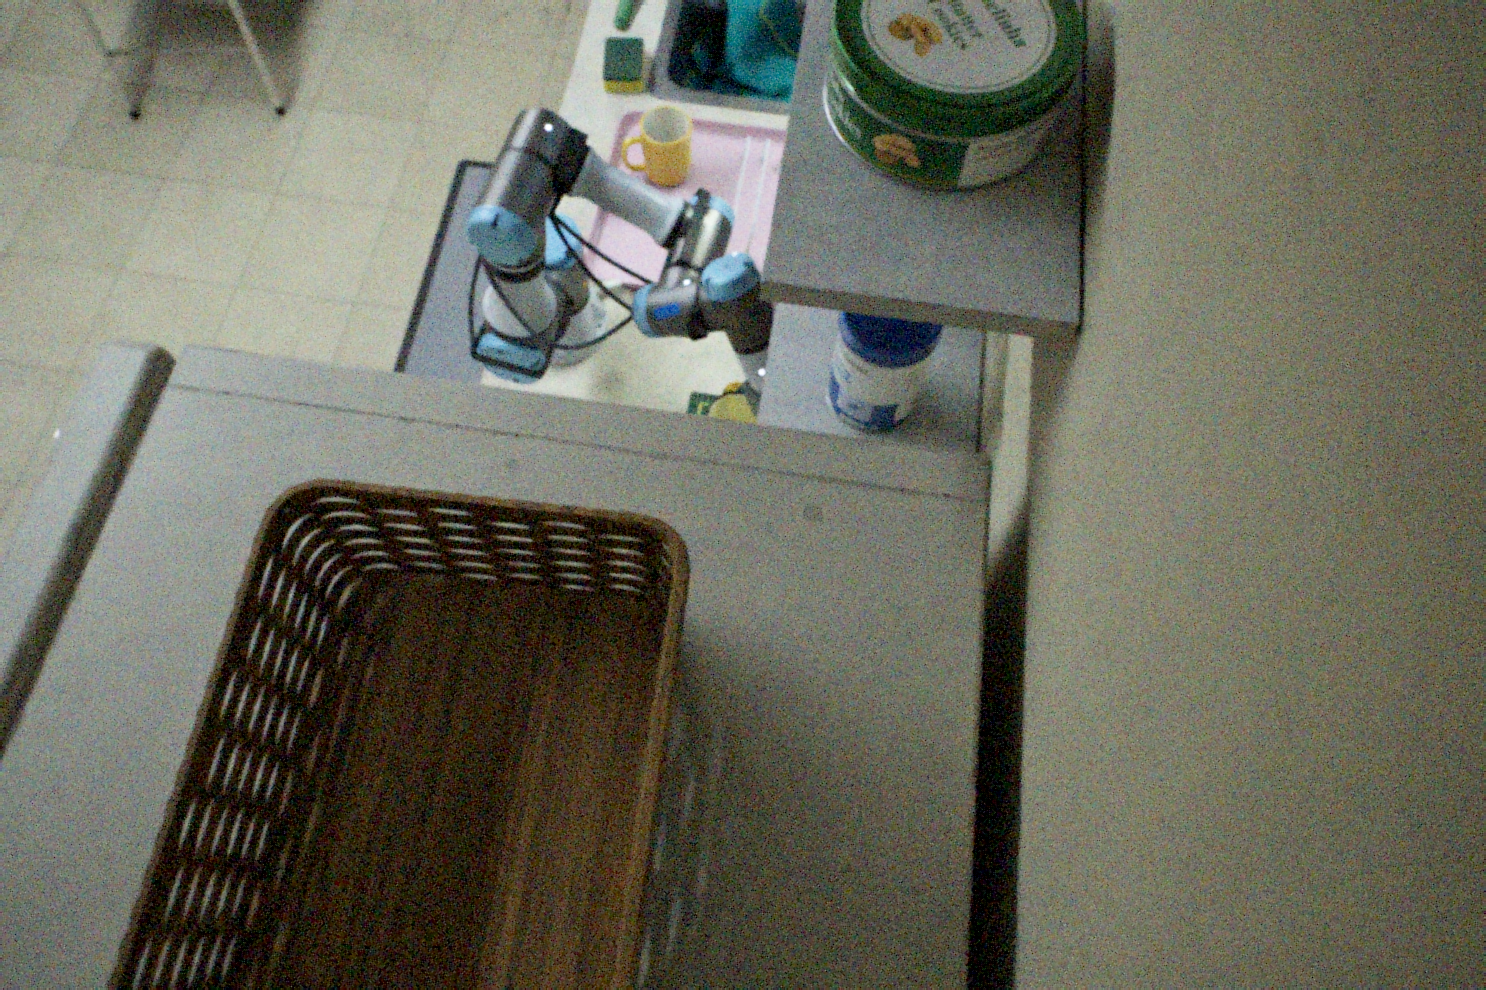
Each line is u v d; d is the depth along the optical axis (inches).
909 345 34.07
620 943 20.18
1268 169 16.65
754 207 67.12
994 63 26.38
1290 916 12.87
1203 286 18.70
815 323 40.39
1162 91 22.70
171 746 25.32
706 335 49.87
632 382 61.67
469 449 28.88
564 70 120.78
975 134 26.17
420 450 28.83
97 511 28.30
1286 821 13.28
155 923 20.55
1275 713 13.95
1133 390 21.76
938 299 26.51
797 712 26.03
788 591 27.36
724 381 61.84
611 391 61.38
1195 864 15.70
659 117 66.10
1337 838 12.10
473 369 103.44
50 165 113.24
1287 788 13.37
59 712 25.60
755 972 23.54
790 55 81.14
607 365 62.12
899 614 27.16
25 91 117.56
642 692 25.94
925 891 24.34
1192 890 15.67
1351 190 13.92
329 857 24.15
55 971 23.21
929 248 27.17
